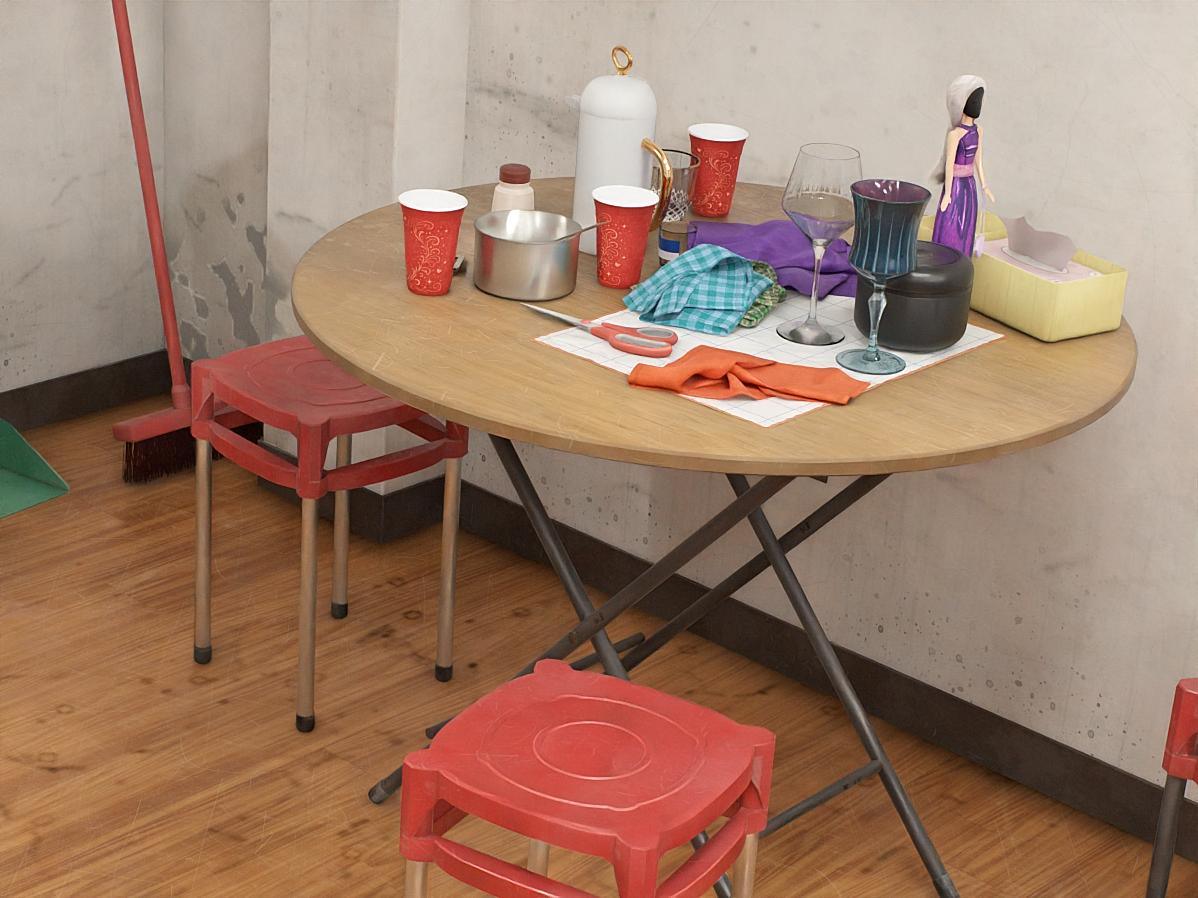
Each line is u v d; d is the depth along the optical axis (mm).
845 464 2429
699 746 2475
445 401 2498
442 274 2792
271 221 3967
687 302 2760
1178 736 2686
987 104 3161
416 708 3470
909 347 2713
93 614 3670
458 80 3784
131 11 4204
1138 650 3211
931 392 2621
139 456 4115
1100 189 3079
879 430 2507
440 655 3531
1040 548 3278
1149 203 3036
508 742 2459
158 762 3281
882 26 3242
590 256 2978
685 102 3506
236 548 3920
